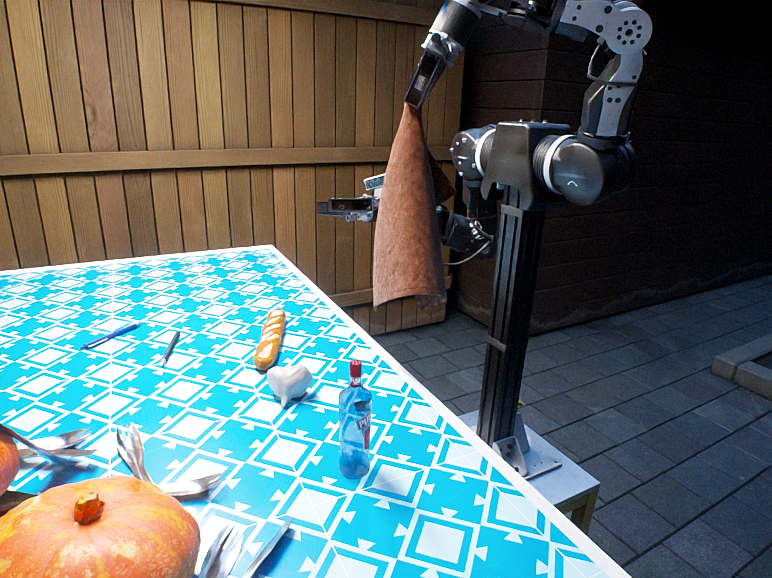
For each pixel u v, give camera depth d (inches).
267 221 91.53
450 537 20.94
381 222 31.55
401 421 28.84
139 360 34.48
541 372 100.41
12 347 35.47
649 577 55.14
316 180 93.66
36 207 72.98
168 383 31.80
